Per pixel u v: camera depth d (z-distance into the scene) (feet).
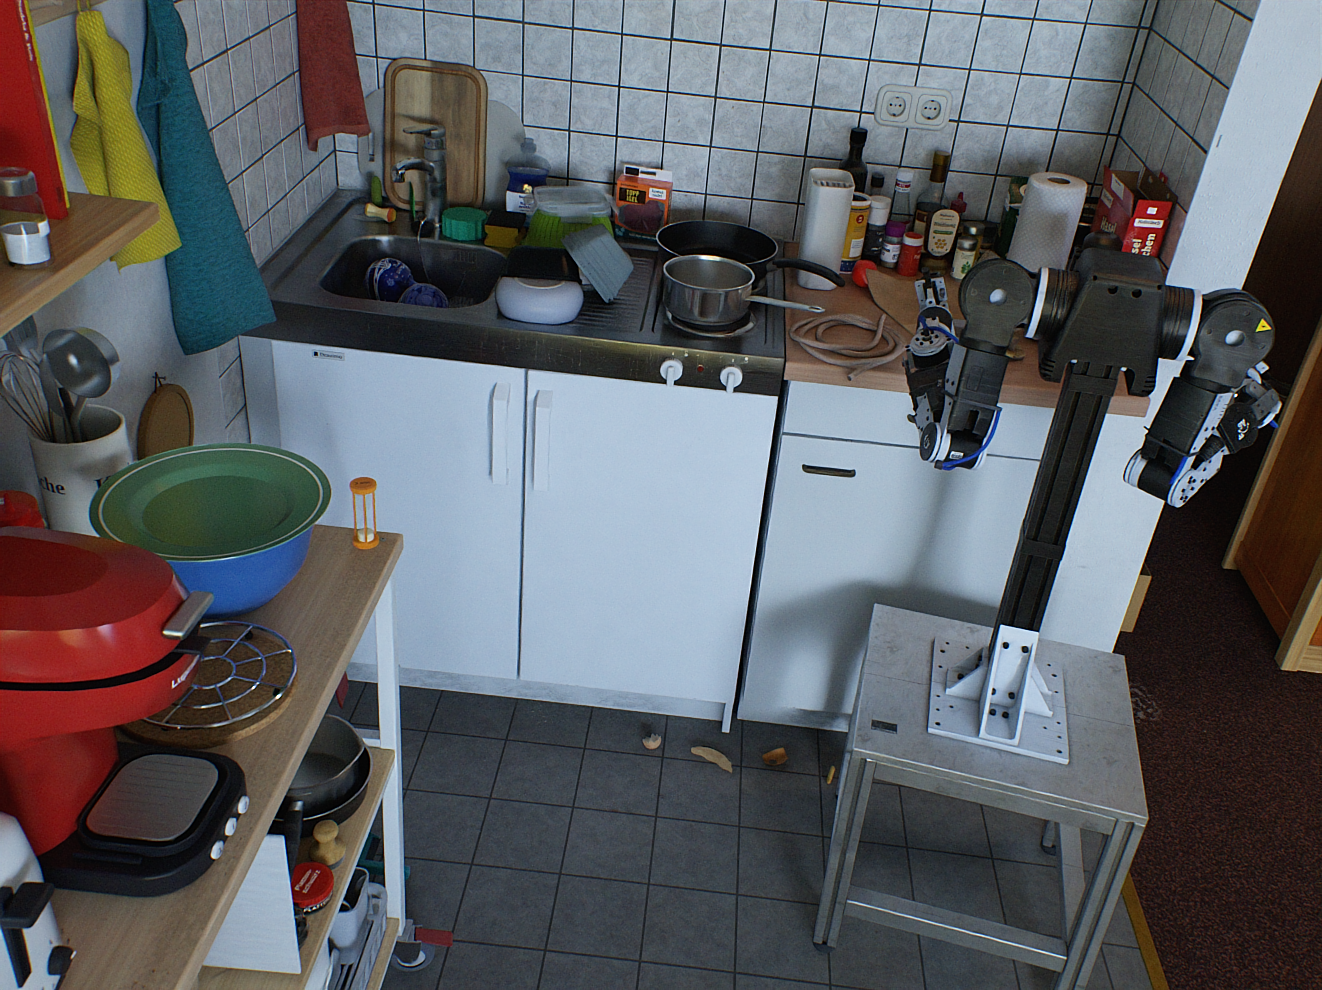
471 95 8.365
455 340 7.151
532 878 7.449
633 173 8.453
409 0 8.173
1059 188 7.516
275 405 7.512
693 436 7.381
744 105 8.353
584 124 8.494
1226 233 6.944
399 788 6.146
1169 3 7.676
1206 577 10.954
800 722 8.781
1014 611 6.454
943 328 6.446
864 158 8.480
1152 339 5.461
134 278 5.978
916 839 7.991
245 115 7.108
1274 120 6.627
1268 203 6.847
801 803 8.163
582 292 7.365
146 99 5.812
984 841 8.034
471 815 7.829
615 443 7.444
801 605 8.009
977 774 6.308
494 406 7.244
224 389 7.188
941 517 7.591
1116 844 6.295
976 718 6.625
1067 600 8.274
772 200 8.674
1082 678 7.058
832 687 8.341
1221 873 8.015
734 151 8.514
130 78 5.526
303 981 4.884
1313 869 8.131
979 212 8.619
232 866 3.847
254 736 4.321
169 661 3.478
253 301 6.469
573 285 7.303
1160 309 5.396
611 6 8.096
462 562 7.980
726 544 7.765
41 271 3.810
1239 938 7.591
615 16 8.125
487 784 8.064
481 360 7.205
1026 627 6.449
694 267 7.571
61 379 4.851
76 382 4.878
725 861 7.687
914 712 6.669
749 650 8.290
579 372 7.200
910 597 7.915
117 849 3.711
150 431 6.225
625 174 8.469
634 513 7.693
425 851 7.558
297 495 4.894
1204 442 5.826
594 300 7.603
